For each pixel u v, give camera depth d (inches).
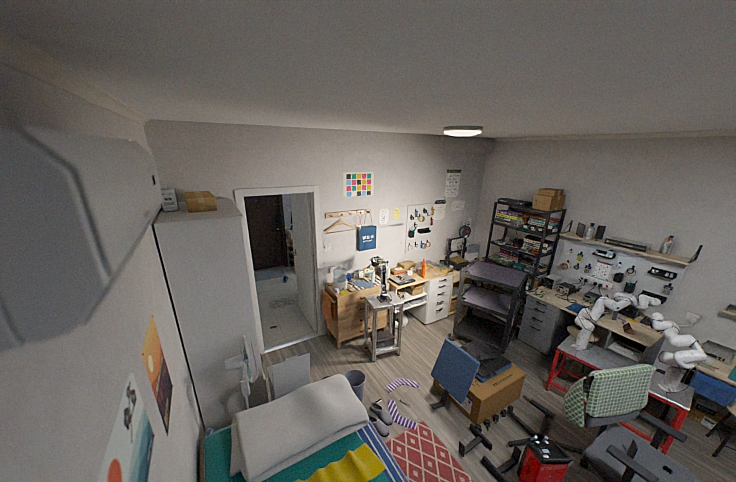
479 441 97.96
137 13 19.14
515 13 18.37
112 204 18.38
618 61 27.50
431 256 181.56
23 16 19.83
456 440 99.89
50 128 30.56
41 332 14.83
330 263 145.15
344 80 36.53
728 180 97.84
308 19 19.64
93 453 27.41
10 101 24.51
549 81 35.49
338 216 138.39
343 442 79.86
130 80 38.27
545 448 80.85
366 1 17.17
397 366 133.89
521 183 161.53
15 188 12.85
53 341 24.40
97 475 27.41
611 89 39.33
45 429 21.49
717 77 32.56
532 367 134.53
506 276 134.27
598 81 35.13
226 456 74.58
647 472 66.50
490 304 138.59
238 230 84.28
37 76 29.02
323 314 148.18
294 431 76.91
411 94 44.81
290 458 74.04
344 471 72.35
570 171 139.18
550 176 147.52
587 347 114.05
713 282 104.52
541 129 105.81
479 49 24.86
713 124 80.66
